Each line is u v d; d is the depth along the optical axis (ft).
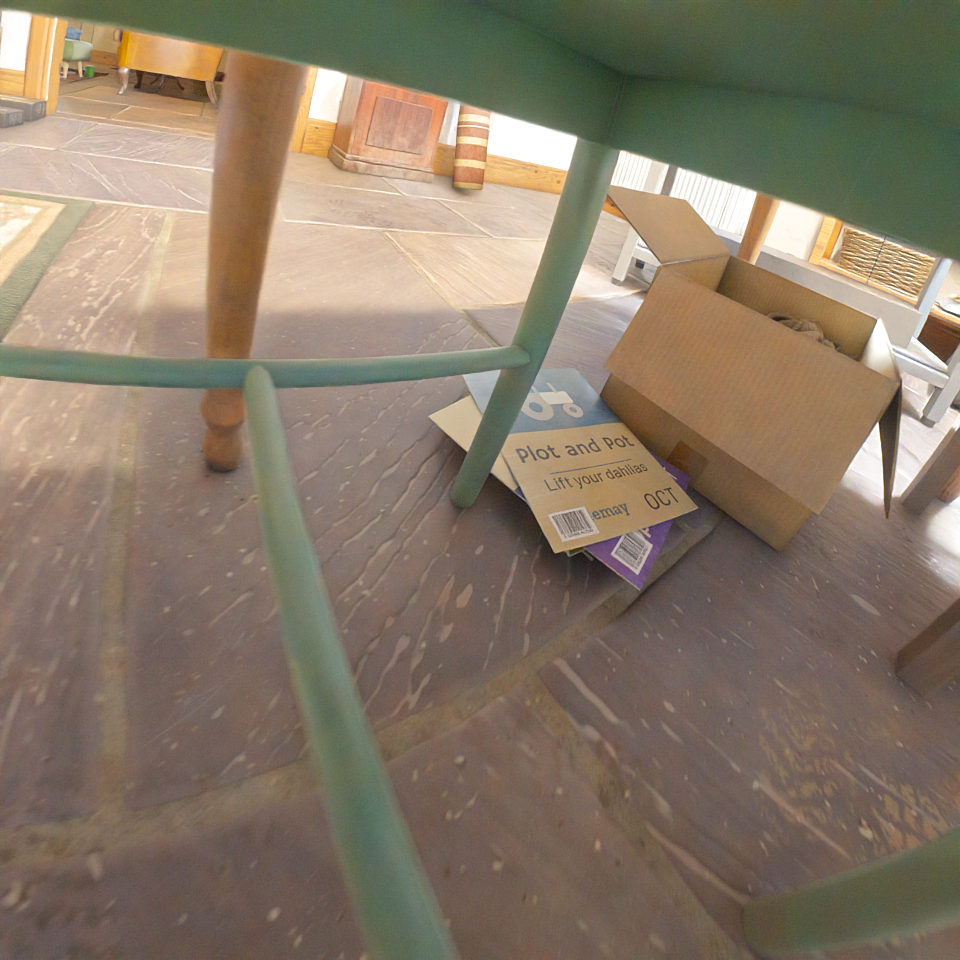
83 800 0.266
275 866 0.262
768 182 0.566
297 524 0.448
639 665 0.685
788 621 0.749
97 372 0.593
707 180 6.435
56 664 0.453
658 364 1.485
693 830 0.309
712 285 2.389
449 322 2.486
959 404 2.151
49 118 4.674
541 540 1.095
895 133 0.394
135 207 2.884
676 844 0.291
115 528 0.806
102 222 2.465
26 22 4.298
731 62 0.512
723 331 1.365
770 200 2.447
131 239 2.383
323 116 6.634
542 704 0.606
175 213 2.997
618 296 3.627
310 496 1.114
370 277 2.849
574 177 0.950
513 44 0.728
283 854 0.282
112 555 0.735
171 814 0.298
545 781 0.437
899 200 0.385
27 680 0.400
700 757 0.447
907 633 0.603
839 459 0.882
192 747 0.411
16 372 0.524
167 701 0.476
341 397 1.617
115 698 0.447
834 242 4.576
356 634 0.729
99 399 1.189
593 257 4.748
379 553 0.972
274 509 0.461
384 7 0.617
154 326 1.685
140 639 0.573
